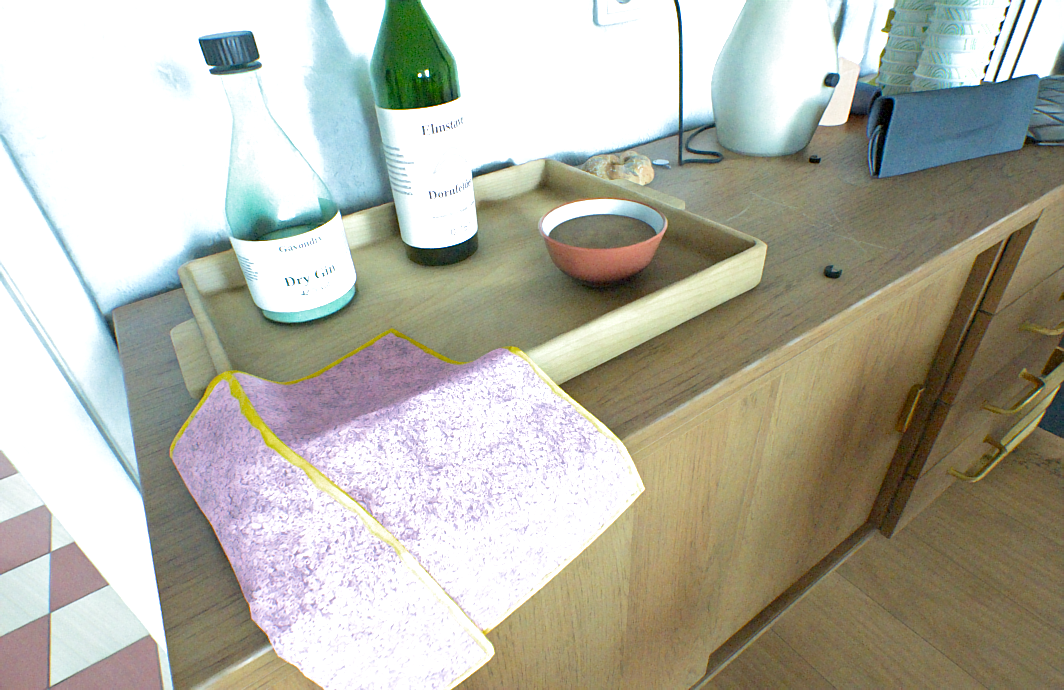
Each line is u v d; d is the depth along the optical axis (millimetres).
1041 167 676
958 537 1165
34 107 482
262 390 379
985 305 737
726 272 468
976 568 1109
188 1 507
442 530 316
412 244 558
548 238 487
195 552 324
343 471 318
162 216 569
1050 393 1284
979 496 1239
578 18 723
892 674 969
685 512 539
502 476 338
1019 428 1257
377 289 541
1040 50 1490
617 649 596
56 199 517
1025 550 1132
